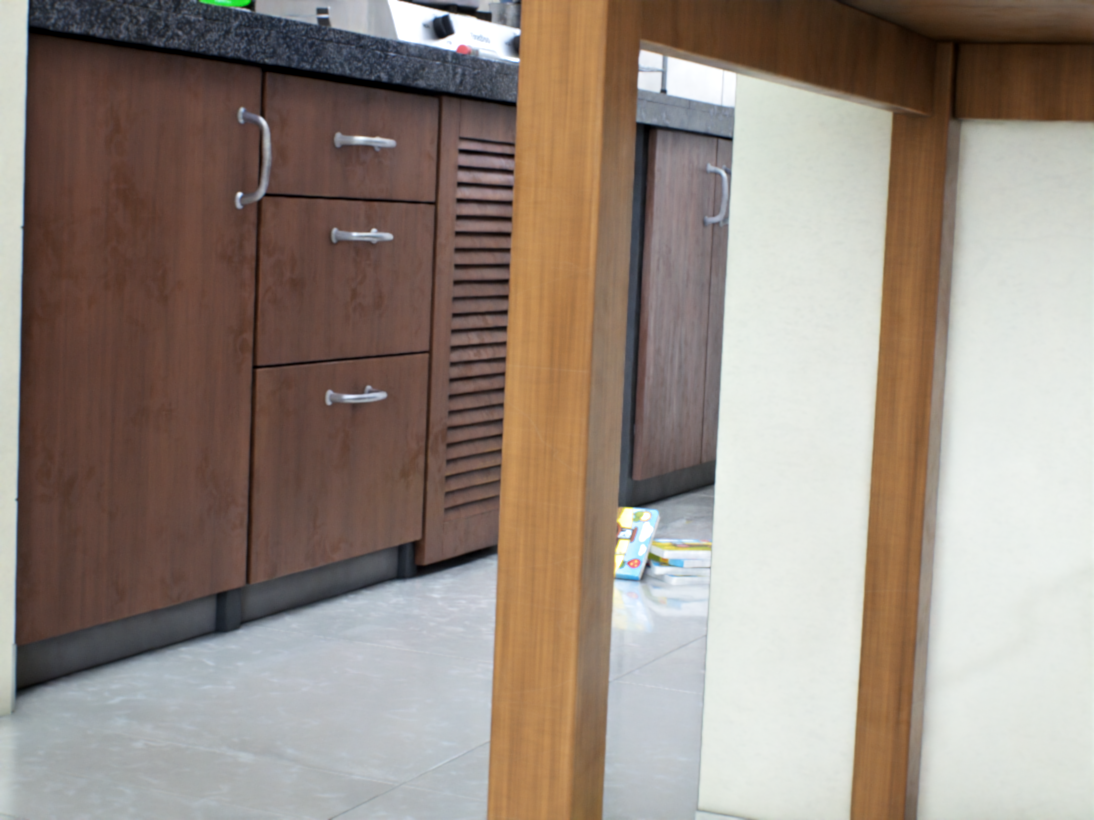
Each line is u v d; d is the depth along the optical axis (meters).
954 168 1.520
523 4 0.920
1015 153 1.562
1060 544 1.567
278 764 2.065
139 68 2.380
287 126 2.684
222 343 2.585
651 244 3.902
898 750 1.539
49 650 2.368
